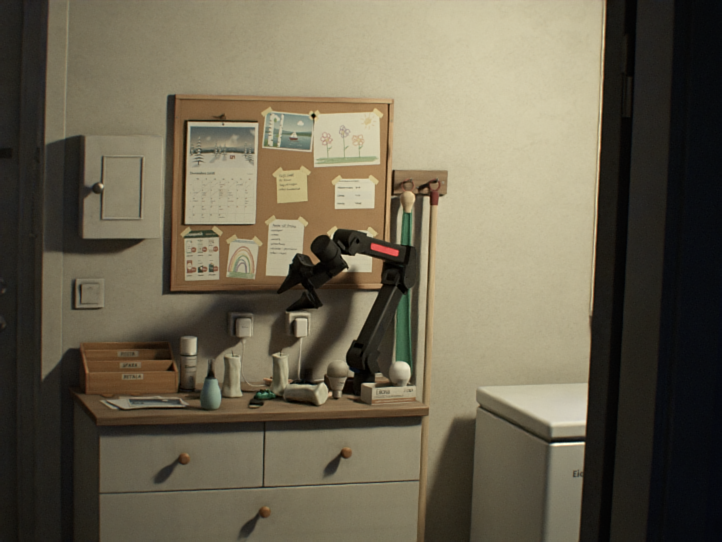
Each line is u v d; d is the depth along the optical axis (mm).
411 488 5018
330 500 4944
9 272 5093
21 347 5104
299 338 5218
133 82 5027
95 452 4762
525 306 5506
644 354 2162
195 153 5091
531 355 5534
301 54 5175
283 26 5147
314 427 4901
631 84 2207
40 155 4975
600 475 2303
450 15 5307
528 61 5406
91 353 5024
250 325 5152
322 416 4883
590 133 5503
